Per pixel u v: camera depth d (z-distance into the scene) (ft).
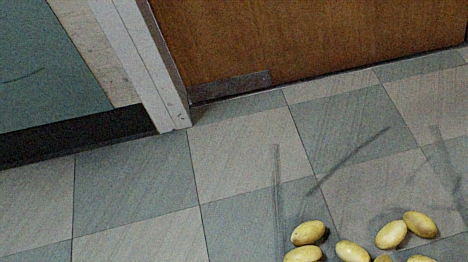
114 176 3.555
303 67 4.113
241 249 3.136
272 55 3.906
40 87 3.186
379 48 4.228
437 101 4.051
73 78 3.213
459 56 4.453
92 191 3.466
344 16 3.837
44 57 3.032
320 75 4.287
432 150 3.690
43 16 2.833
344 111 3.985
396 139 3.768
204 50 3.658
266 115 3.963
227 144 3.754
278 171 3.568
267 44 3.805
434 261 2.859
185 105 3.805
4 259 3.107
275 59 3.948
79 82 3.252
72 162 3.649
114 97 3.460
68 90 3.272
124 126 3.682
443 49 4.517
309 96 4.113
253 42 3.747
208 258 3.097
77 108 3.408
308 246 2.954
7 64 2.989
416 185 3.466
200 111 4.005
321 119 3.926
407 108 3.999
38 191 3.470
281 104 4.050
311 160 3.636
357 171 3.559
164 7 3.287
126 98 3.500
